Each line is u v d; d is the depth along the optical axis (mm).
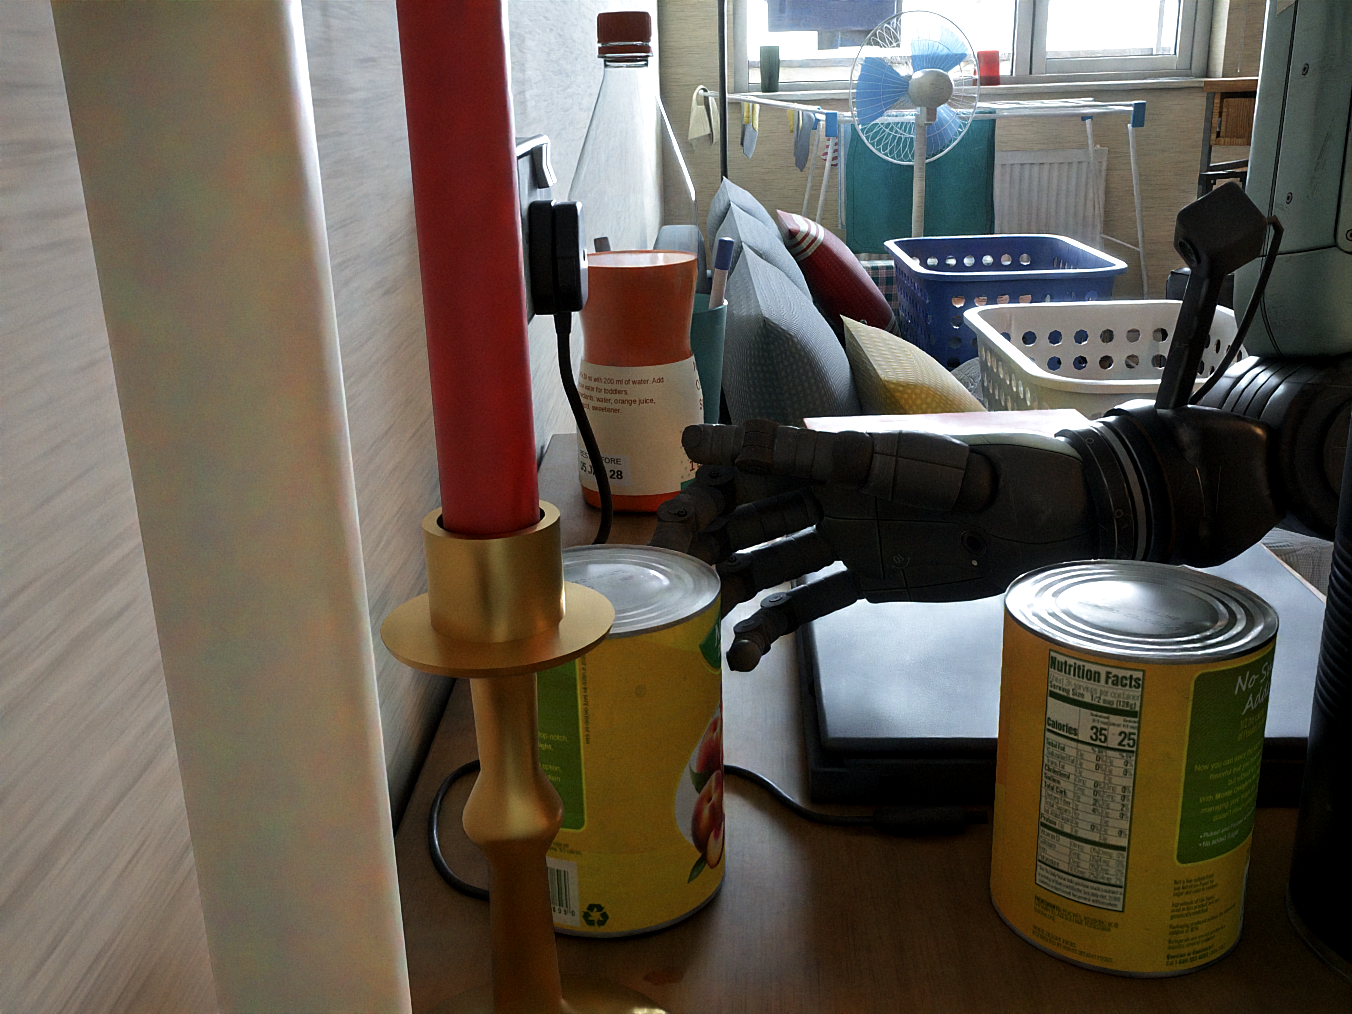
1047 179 4678
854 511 525
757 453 493
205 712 137
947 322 2441
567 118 1234
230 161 121
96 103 119
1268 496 491
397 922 156
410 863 454
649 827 399
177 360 125
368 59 483
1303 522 493
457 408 281
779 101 4690
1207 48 4754
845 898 428
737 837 463
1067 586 408
